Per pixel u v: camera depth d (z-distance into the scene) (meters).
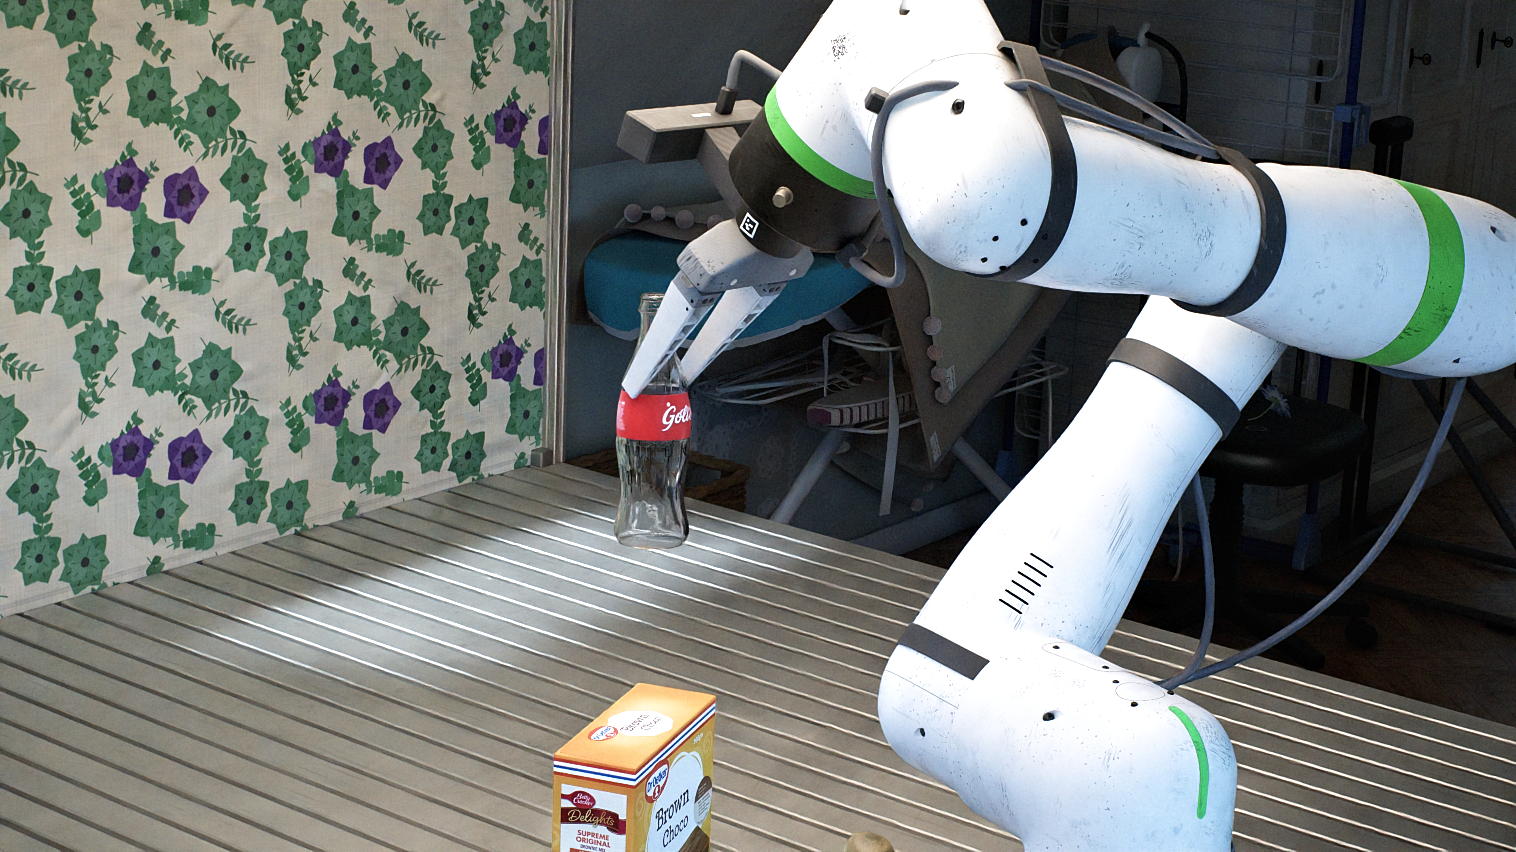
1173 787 1.840
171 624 2.673
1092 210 1.696
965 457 5.243
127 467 2.755
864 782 2.376
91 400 2.704
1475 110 6.275
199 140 2.744
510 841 2.234
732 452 5.316
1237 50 5.694
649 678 2.588
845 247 1.845
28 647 2.600
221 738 2.411
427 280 3.030
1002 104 1.686
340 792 2.317
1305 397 5.579
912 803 2.342
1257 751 2.485
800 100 1.786
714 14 4.559
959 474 5.964
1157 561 5.859
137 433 2.756
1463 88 6.201
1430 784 2.422
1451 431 5.602
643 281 4.400
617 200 4.908
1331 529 5.842
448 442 3.106
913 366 4.658
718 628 2.733
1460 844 2.303
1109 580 2.024
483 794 2.320
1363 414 6.126
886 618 2.772
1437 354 1.904
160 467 2.788
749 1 4.596
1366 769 2.448
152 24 2.671
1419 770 2.451
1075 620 2.013
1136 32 5.658
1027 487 2.054
